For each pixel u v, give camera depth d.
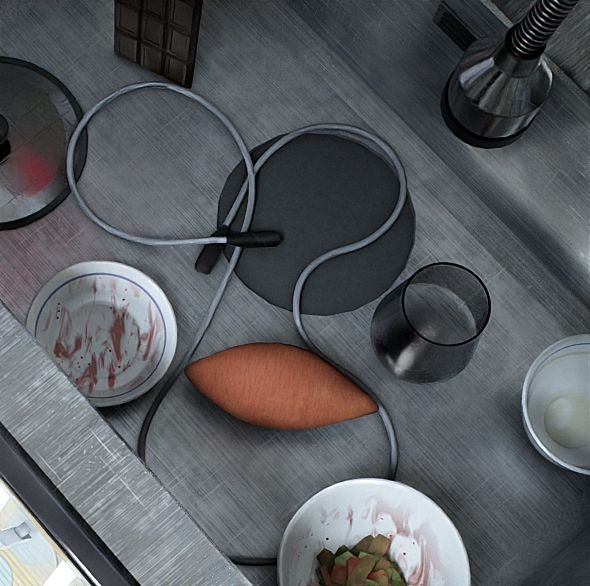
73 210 1.079
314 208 1.084
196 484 1.026
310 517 0.977
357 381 1.040
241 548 1.015
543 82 0.717
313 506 0.967
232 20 1.119
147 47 1.070
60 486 0.833
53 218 1.078
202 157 1.090
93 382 1.036
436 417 1.039
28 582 1.650
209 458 1.031
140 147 1.092
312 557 1.001
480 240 1.073
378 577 0.980
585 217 0.982
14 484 0.827
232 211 1.073
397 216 1.078
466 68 0.724
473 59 0.721
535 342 1.053
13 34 1.116
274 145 1.091
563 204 0.994
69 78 1.106
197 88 1.104
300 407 0.983
